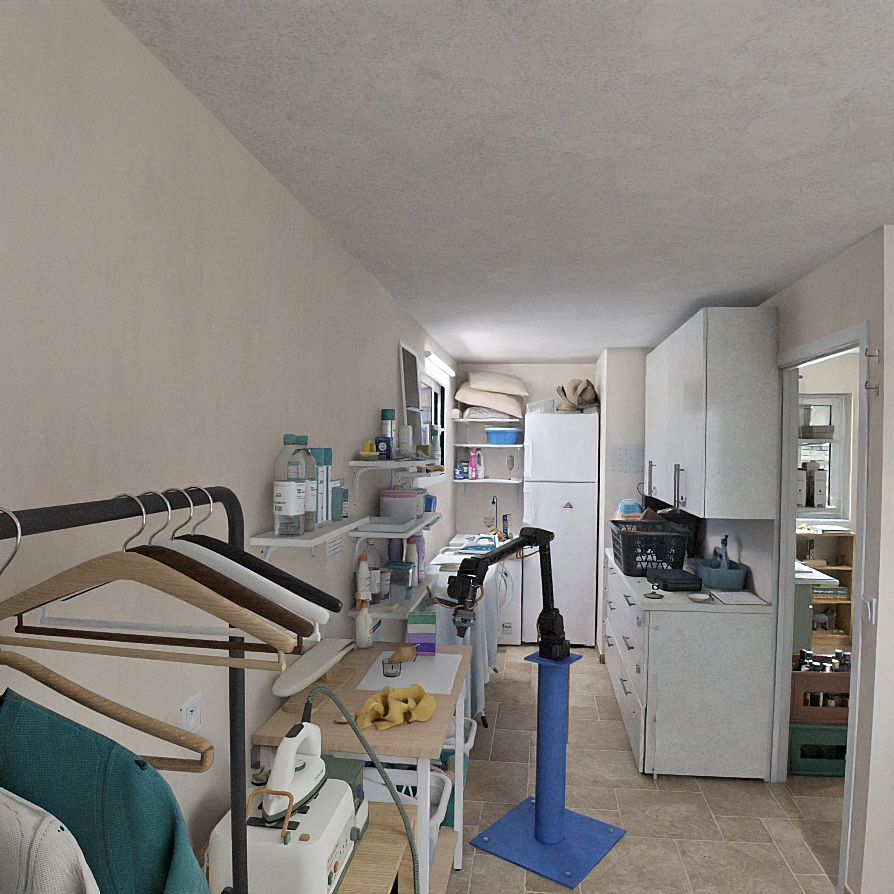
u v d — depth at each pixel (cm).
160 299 131.9
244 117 152.3
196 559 89.2
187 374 143.0
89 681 111.2
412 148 168.9
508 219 222.3
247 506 174.1
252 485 177.1
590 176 185.1
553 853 264.3
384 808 164.9
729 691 322.8
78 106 105.6
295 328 206.7
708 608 323.4
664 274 289.4
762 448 319.4
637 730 337.8
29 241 96.3
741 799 307.4
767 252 252.7
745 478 320.6
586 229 231.2
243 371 170.6
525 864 257.0
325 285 235.0
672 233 233.3
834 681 326.3
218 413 157.4
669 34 118.6
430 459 319.1
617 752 358.3
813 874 249.4
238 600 82.2
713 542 434.2
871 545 224.5
